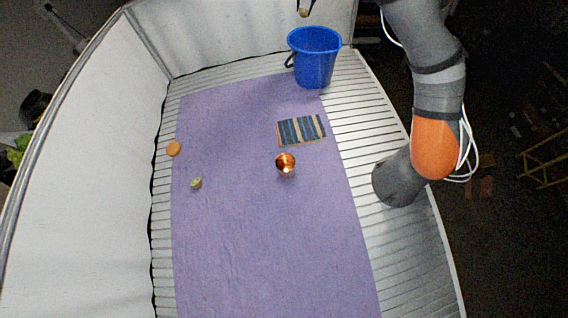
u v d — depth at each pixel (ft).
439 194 5.247
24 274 0.788
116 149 2.194
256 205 2.658
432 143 1.324
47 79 2.621
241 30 3.408
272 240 2.447
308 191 2.690
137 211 2.433
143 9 2.453
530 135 5.394
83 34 3.492
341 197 2.617
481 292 3.763
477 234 4.524
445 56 0.995
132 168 2.511
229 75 3.844
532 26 4.368
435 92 1.187
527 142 5.617
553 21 3.962
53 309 0.890
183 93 3.732
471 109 6.539
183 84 3.861
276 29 3.531
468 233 4.592
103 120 2.005
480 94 6.888
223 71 3.892
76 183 1.488
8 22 1.693
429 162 1.395
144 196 2.626
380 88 3.410
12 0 1.675
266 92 3.505
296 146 2.991
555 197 4.447
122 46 2.365
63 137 1.391
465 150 1.298
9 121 1.887
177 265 2.343
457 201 5.069
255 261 2.342
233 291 2.183
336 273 2.205
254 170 2.878
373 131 3.013
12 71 1.890
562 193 4.033
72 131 1.497
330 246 2.358
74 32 3.197
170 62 3.621
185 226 2.582
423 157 1.427
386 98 3.300
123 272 1.835
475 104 6.645
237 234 2.505
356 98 3.318
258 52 3.928
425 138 1.366
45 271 0.951
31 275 0.835
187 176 2.915
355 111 3.199
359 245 2.326
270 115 3.272
